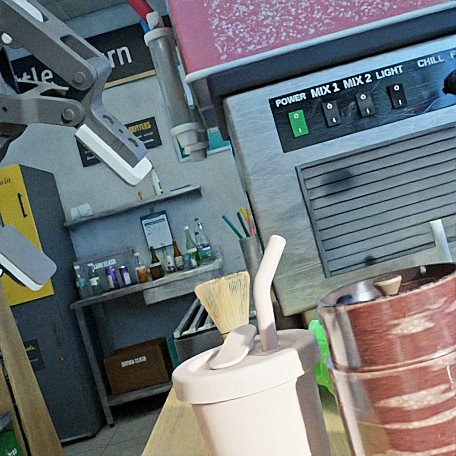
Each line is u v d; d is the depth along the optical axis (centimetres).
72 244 458.5
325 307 28.7
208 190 462.0
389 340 26.6
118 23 463.5
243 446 30.8
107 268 412.4
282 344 34.5
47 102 28.3
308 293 75.5
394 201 75.2
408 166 75.2
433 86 75.2
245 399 30.5
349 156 75.4
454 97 75.2
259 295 34.3
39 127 463.5
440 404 26.0
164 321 461.6
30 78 462.1
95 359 403.7
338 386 28.8
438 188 75.2
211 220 461.8
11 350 258.7
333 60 75.4
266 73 75.3
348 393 28.1
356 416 27.9
